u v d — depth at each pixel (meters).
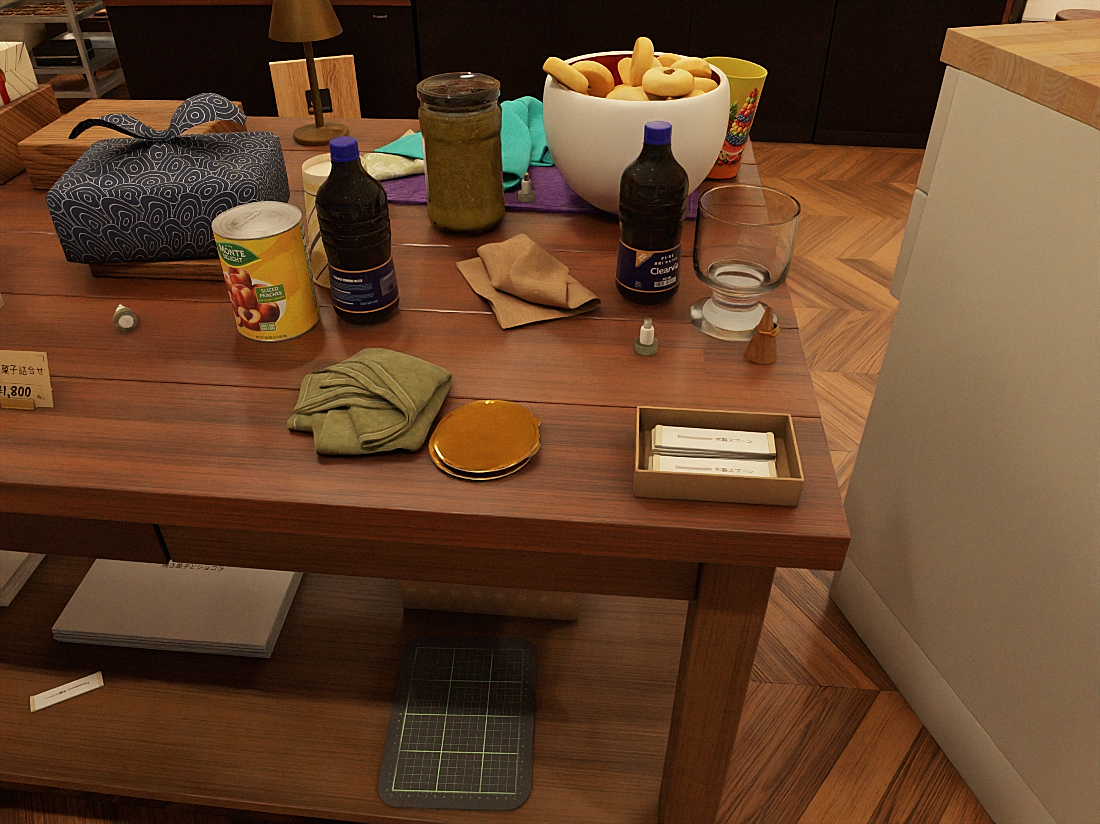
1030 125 0.913
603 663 1.119
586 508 0.601
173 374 0.733
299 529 0.624
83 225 0.821
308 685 1.093
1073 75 0.852
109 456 0.647
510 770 0.997
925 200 1.095
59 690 1.081
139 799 1.217
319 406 0.670
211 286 0.855
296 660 1.123
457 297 0.834
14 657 1.124
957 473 1.134
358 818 0.964
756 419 0.649
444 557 0.702
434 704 1.068
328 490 0.617
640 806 0.964
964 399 1.095
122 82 3.983
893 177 3.014
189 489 0.618
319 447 0.636
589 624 1.169
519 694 1.079
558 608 1.161
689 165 0.881
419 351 0.759
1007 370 1.014
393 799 0.969
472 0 3.072
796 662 1.404
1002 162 0.961
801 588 1.529
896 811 1.200
